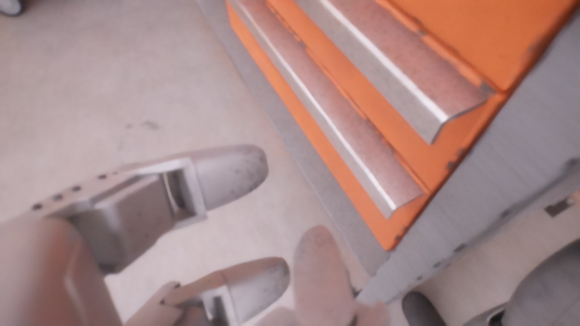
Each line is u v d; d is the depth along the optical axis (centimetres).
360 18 19.5
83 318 5.8
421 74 16.8
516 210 18.4
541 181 15.0
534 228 83.8
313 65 32.6
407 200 24.2
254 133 104.6
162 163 11.4
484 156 17.6
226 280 13.9
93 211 9.1
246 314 13.9
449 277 78.3
